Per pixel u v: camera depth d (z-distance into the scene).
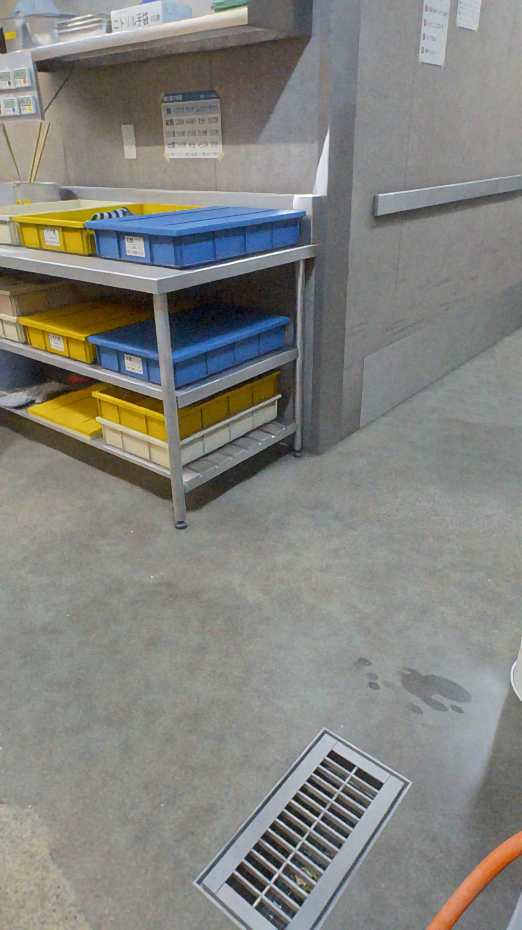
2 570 1.807
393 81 2.101
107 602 1.671
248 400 2.188
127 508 2.104
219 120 2.142
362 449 2.472
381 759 1.229
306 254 2.029
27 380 2.745
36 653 1.507
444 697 1.363
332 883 1.026
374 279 2.382
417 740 1.267
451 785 1.177
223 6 1.719
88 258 1.881
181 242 1.635
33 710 1.354
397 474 2.280
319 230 2.047
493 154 2.920
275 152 2.051
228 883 1.148
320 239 2.064
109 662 1.476
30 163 2.902
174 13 1.885
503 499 2.107
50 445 2.563
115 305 2.377
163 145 2.346
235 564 1.811
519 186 3.249
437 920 0.582
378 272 2.391
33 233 2.032
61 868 1.055
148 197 2.426
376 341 2.540
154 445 2.003
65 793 1.178
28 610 1.648
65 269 1.795
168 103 2.254
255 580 1.742
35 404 2.546
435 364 3.095
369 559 1.819
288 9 1.722
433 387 3.077
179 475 1.895
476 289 3.243
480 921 0.971
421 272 2.682
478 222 3.012
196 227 1.647
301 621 1.589
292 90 1.931
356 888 1.018
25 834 1.109
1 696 1.390
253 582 1.734
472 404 2.869
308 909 0.992
